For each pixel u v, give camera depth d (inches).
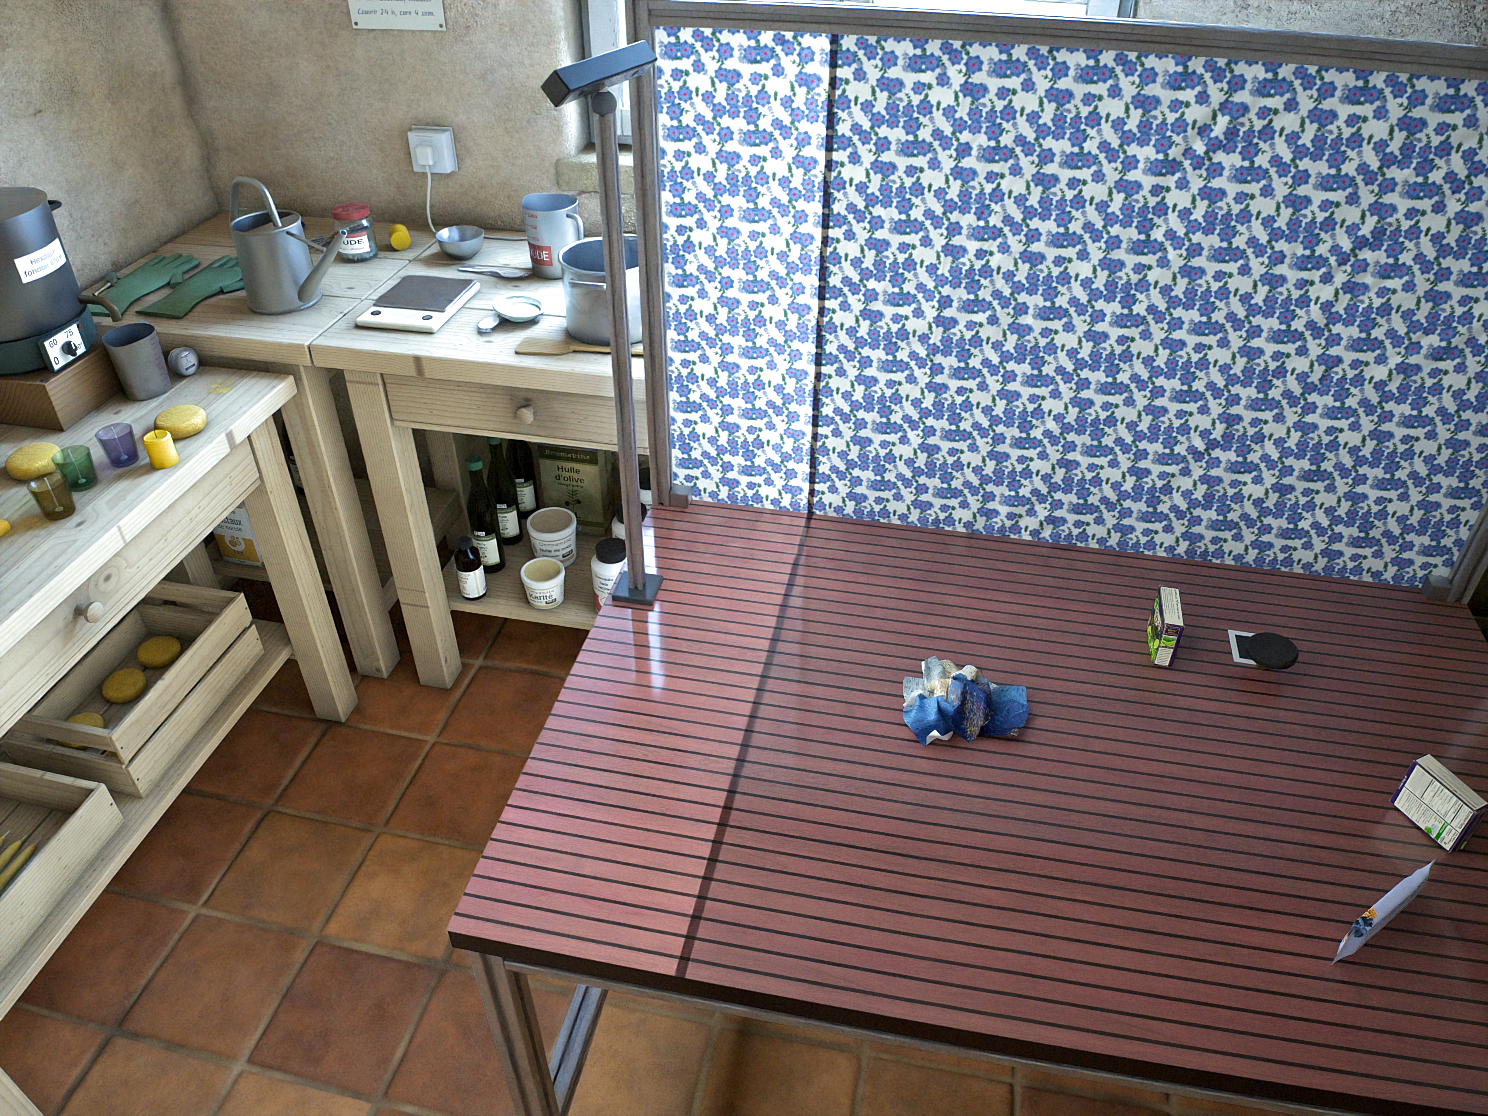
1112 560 62.05
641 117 52.28
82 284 82.42
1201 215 50.46
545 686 93.83
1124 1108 63.85
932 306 56.11
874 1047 67.23
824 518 65.35
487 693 93.05
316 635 83.88
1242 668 54.56
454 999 69.64
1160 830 46.12
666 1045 67.23
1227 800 47.47
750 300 58.03
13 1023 67.32
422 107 86.65
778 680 53.75
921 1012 39.27
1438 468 55.55
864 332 57.80
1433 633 56.82
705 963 40.90
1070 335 55.49
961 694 50.21
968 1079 65.45
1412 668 54.54
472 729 89.55
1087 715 51.82
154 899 75.67
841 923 42.38
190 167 92.08
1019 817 46.73
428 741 88.60
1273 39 44.33
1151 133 48.73
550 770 48.82
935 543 63.31
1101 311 54.37
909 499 63.69
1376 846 45.31
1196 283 52.47
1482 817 43.73
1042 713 51.93
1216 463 58.14
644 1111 63.77
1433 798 45.01
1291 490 58.15
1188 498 59.79
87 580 59.46
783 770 48.92
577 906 42.94
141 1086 64.27
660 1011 69.37
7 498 61.56
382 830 81.13
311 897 75.85
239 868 77.76
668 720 51.45
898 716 51.74
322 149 90.84
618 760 49.35
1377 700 52.63
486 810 82.56
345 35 84.17
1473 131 45.69
